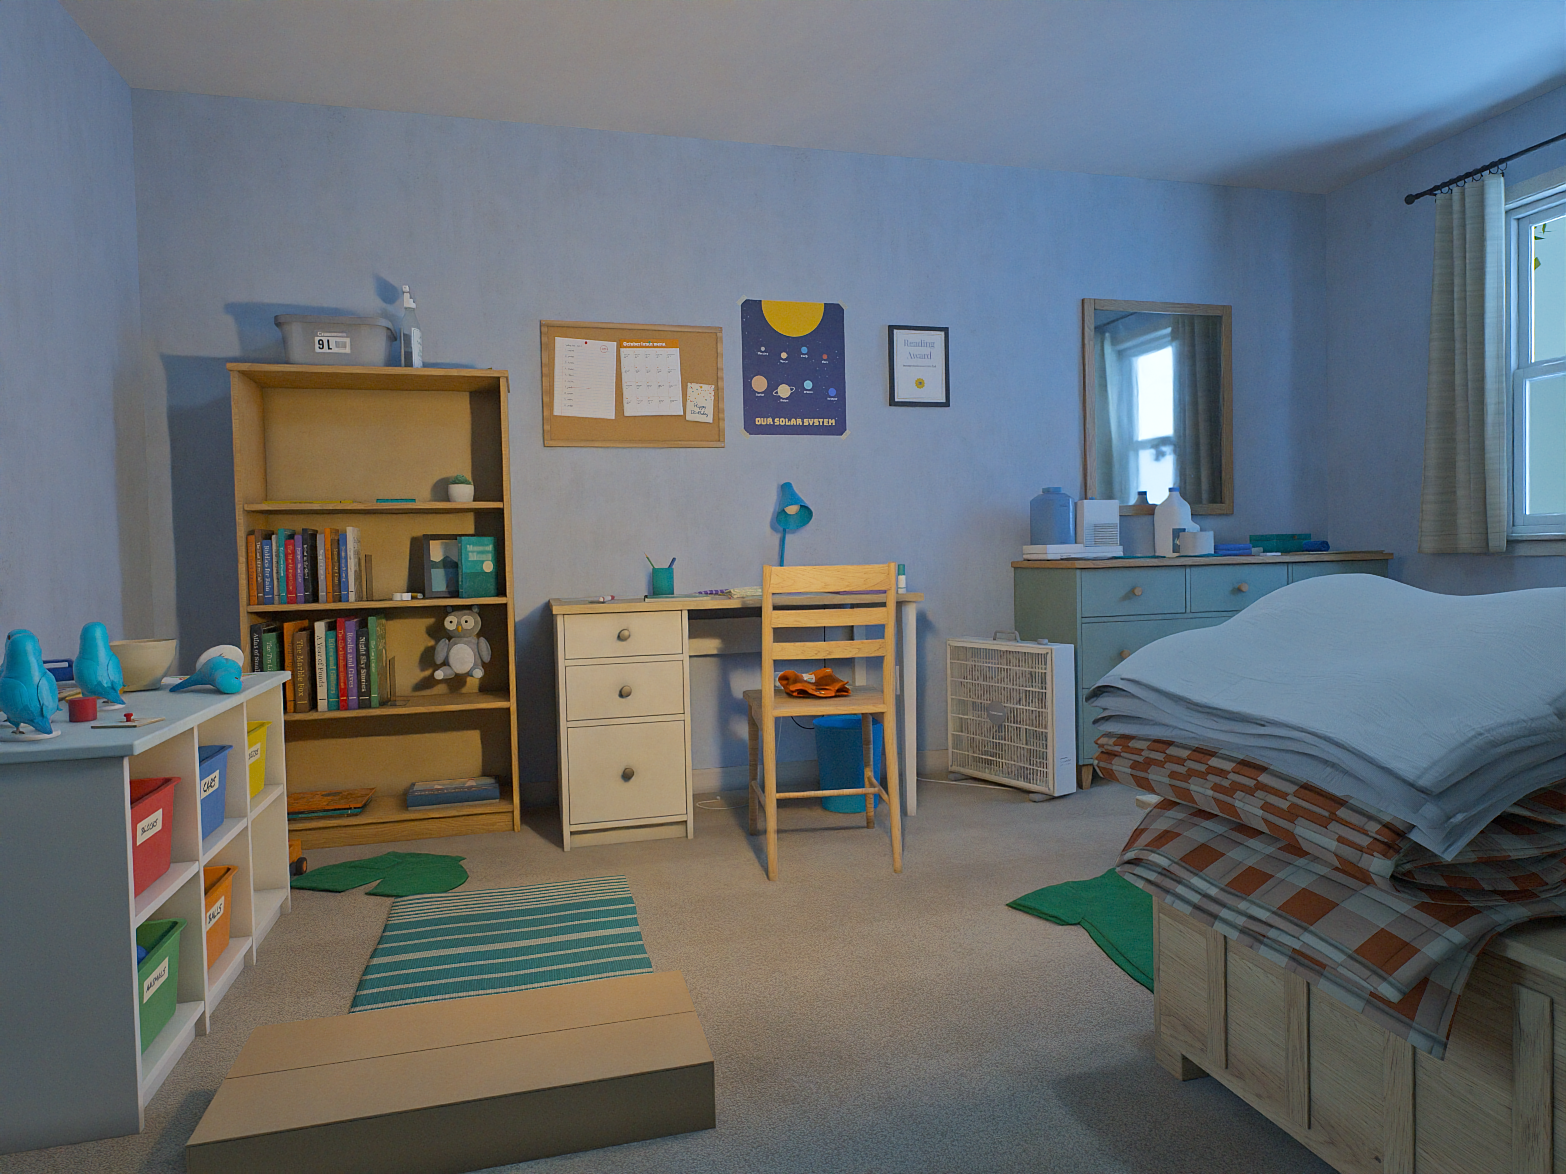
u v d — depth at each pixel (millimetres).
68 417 2572
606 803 2923
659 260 3498
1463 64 3109
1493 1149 1054
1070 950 2094
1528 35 2939
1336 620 1349
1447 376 3579
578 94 3171
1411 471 3871
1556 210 3393
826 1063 1653
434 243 3300
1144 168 3903
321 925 2342
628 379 3467
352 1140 1340
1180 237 4057
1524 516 3505
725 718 3599
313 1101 1384
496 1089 1404
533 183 3379
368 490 3241
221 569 3154
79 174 2681
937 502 3799
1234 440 4148
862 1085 1582
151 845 1650
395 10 2666
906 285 3746
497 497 3349
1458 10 2791
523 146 3368
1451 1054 1099
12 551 2272
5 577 2238
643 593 3510
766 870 2674
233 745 2093
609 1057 1487
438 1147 1370
